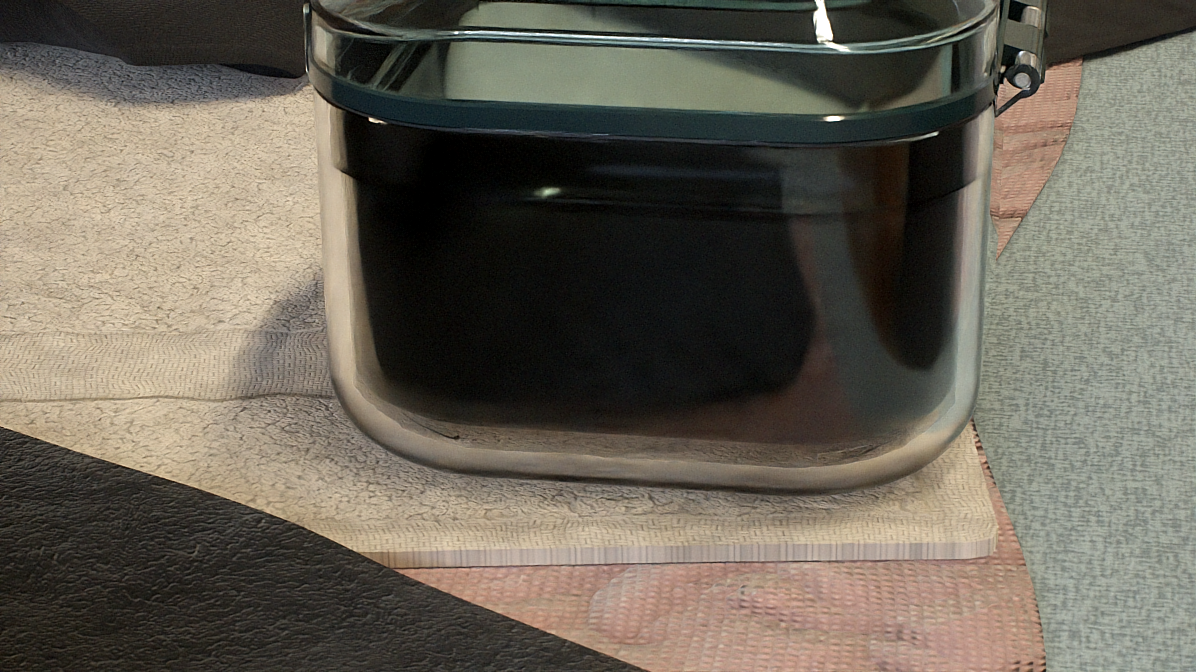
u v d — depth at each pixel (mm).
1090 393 412
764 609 354
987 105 362
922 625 350
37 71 536
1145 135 509
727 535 367
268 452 390
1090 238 465
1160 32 556
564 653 341
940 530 367
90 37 519
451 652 341
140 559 359
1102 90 530
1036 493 384
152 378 412
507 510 374
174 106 518
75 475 379
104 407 404
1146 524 376
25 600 352
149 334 426
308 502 377
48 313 434
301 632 346
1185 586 361
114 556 360
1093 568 365
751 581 361
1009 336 430
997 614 353
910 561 365
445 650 342
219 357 419
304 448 391
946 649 345
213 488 381
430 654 341
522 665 338
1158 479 387
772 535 366
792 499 375
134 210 472
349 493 379
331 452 390
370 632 346
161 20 517
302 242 458
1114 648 347
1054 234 467
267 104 518
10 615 349
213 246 457
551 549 364
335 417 400
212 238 460
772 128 348
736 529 368
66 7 519
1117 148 503
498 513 373
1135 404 409
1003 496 383
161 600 352
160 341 424
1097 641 348
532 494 377
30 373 414
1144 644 348
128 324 430
